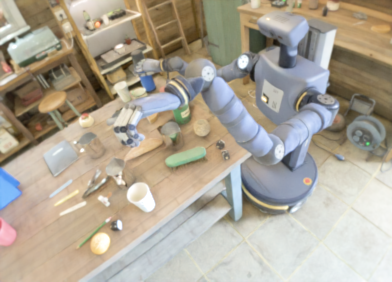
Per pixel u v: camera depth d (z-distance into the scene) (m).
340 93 2.151
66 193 0.957
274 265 1.301
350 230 1.342
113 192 0.921
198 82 0.459
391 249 1.195
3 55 2.153
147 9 2.706
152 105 0.415
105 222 0.825
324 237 1.351
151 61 1.130
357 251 1.247
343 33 1.360
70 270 0.720
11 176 0.994
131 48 2.757
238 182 1.178
